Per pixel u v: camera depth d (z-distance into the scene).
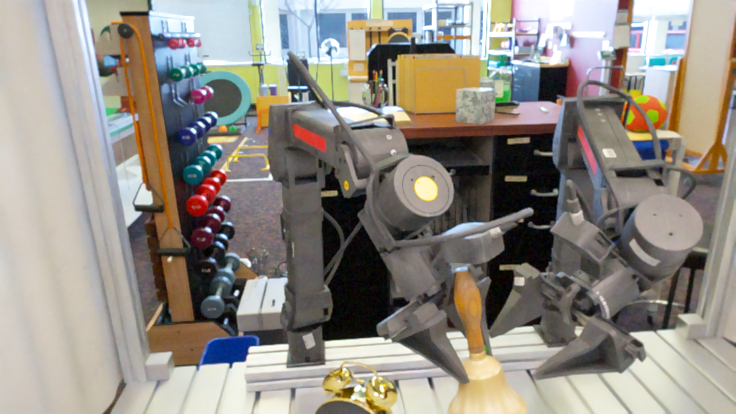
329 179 2.045
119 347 0.918
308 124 0.660
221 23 10.144
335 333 2.265
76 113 0.786
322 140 0.628
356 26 7.706
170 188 1.965
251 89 10.567
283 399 0.894
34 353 0.687
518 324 0.591
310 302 0.858
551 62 8.236
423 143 2.587
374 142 0.544
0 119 0.635
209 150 2.431
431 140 2.586
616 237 0.585
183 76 1.942
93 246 0.870
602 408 0.858
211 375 0.962
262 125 8.396
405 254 0.522
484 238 0.466
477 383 0.512
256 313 2.046
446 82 2.275
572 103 0.780
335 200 2.070
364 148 0.501
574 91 7.997
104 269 0.869
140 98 1.851
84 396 0.812
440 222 2.397
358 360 0.929
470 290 0.502
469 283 0.503
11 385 0.630
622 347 0.489
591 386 0.911
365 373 0.932
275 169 0.773
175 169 1.982
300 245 0.821
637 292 0.547
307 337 0.902
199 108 2.396
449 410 0.543
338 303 2.219
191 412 0.868
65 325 0.764
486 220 2.220
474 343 0.518
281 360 0.934
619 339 0.490
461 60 2.255
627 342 0.493
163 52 1.906
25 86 0.696
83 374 0.817
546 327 0.969
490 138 2.109
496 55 10.811
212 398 0.900
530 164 2.099
